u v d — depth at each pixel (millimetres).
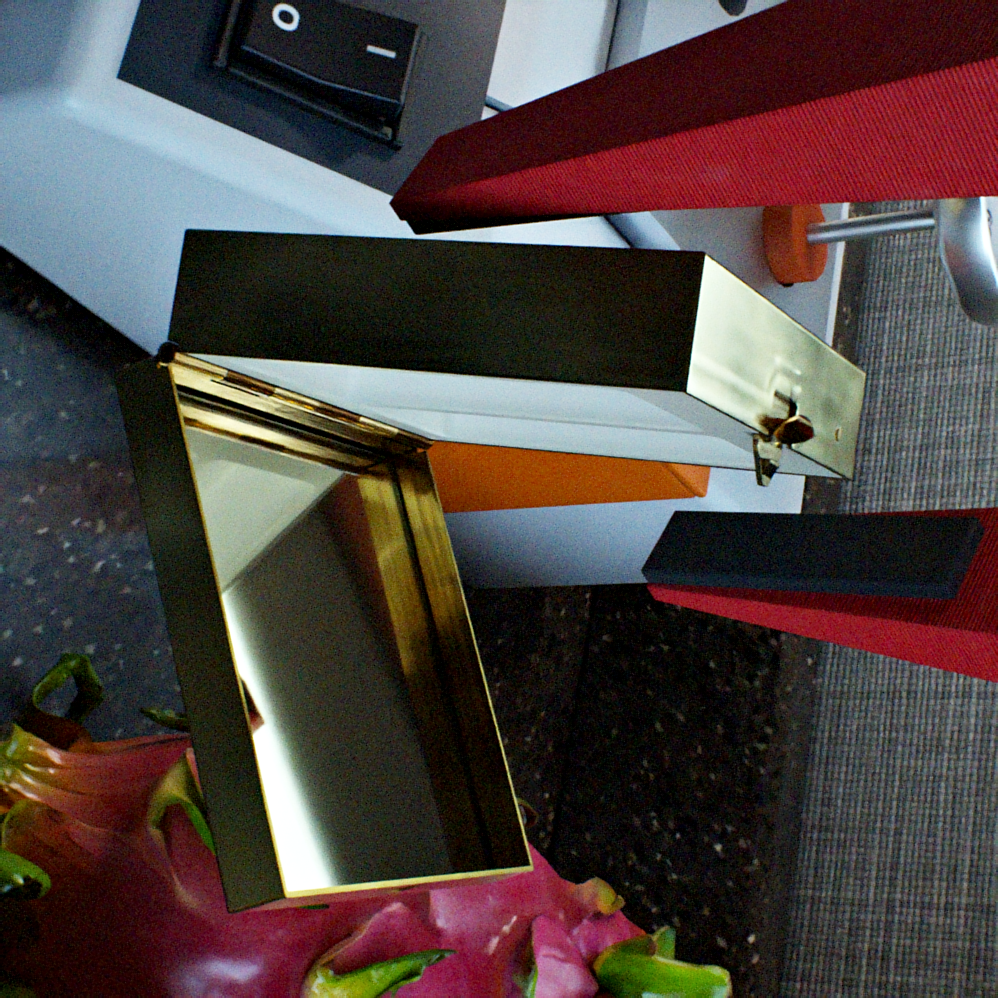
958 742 449
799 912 451
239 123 285
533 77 315
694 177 133
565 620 483
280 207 290
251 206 291
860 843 450
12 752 296
